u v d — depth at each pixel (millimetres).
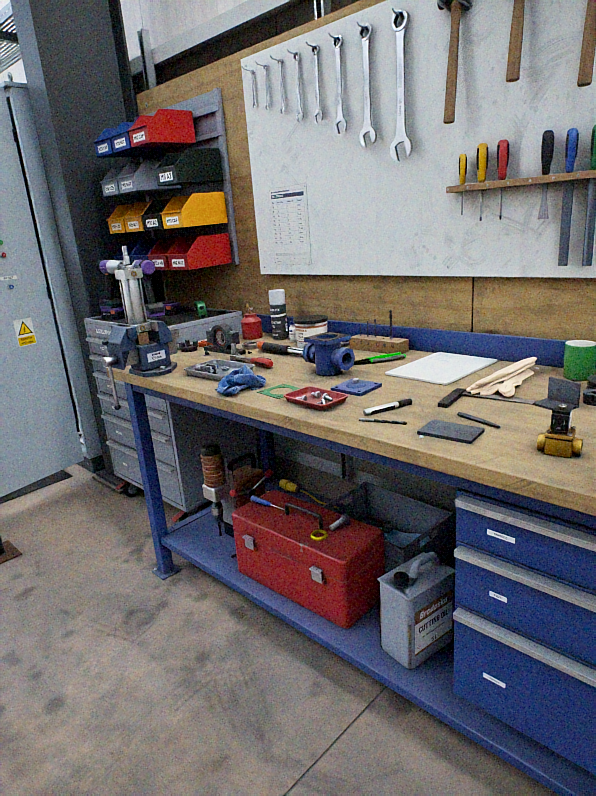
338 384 1565
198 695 1676
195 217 2307
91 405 3227
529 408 1293
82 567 2377
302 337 2066
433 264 1774
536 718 1141
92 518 2785
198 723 1581
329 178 1969
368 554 1659
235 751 1487
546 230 1507
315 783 1386
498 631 1127
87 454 3277
